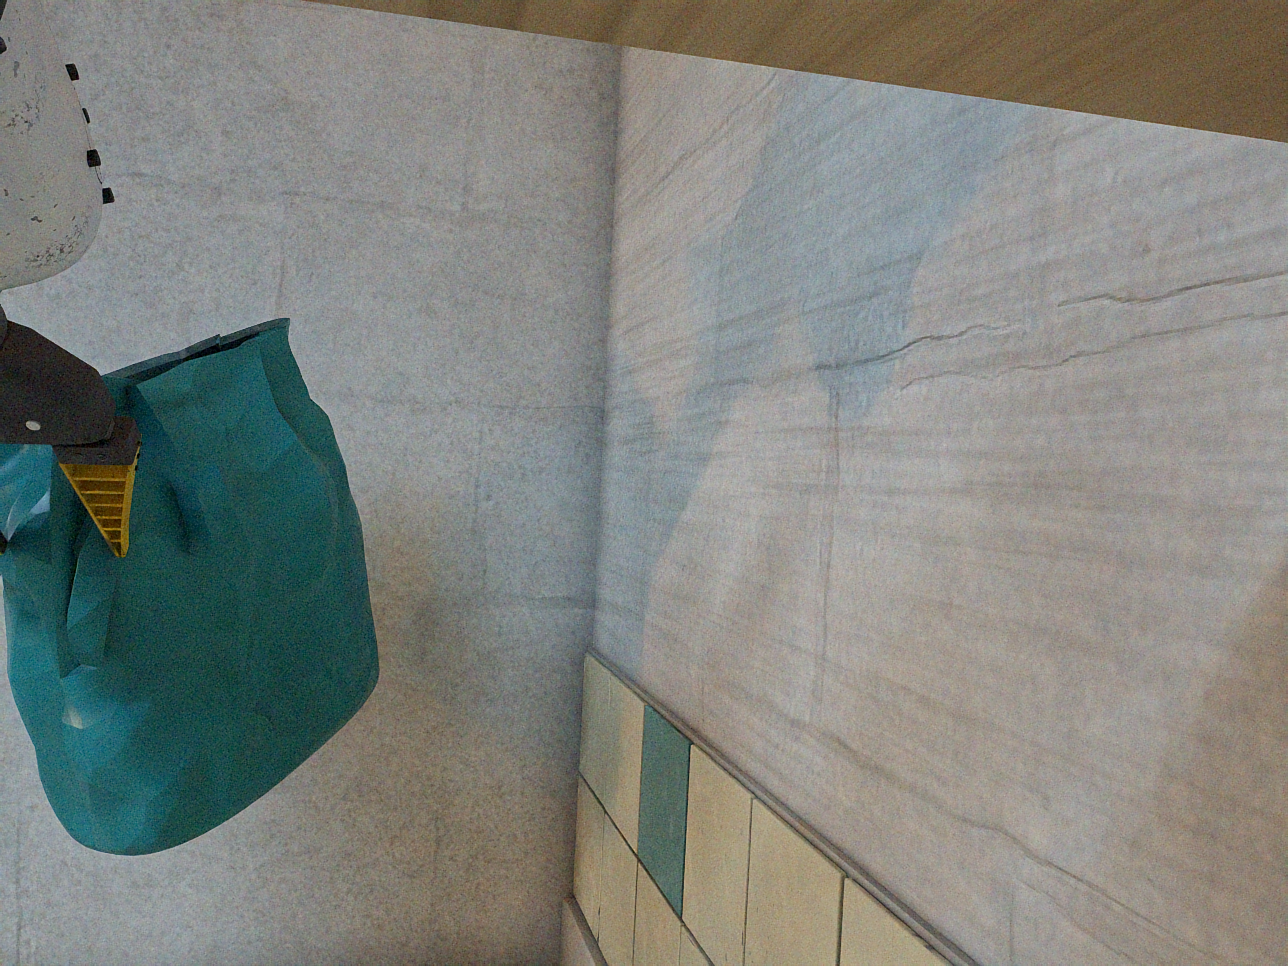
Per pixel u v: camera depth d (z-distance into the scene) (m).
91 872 0.818
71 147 0.295
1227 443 0.249
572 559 0.901
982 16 0.122
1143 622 0.273
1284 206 0.236
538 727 0.896
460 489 0.878
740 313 0.581
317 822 0.856
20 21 0.262
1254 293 0.243
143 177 0.817
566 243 0.894
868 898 0.394
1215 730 0.248
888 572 0.406
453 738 0.880
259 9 0.834
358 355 0.857
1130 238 0.284
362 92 0.854
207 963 0.839
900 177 0.411
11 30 0.257
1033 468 0.321
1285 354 0.234
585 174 0.897
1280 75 0.134
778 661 0.507
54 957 0.813
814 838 0.449
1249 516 0.242
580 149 0.896
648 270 0.779
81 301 0.809
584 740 0.883
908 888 0.381
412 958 0.876
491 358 0.882
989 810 0.335
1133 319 0.281
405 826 0.872
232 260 0.833
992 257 0.347
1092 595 0.292
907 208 0.404
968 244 0.361
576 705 0.904
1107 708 0.284
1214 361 0.254
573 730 0.903
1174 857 0.259
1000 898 0.327
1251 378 0.243
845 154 0.460
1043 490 0.316
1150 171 0.278
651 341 0.762
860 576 0.428
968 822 0.346
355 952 0.865
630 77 0.863
